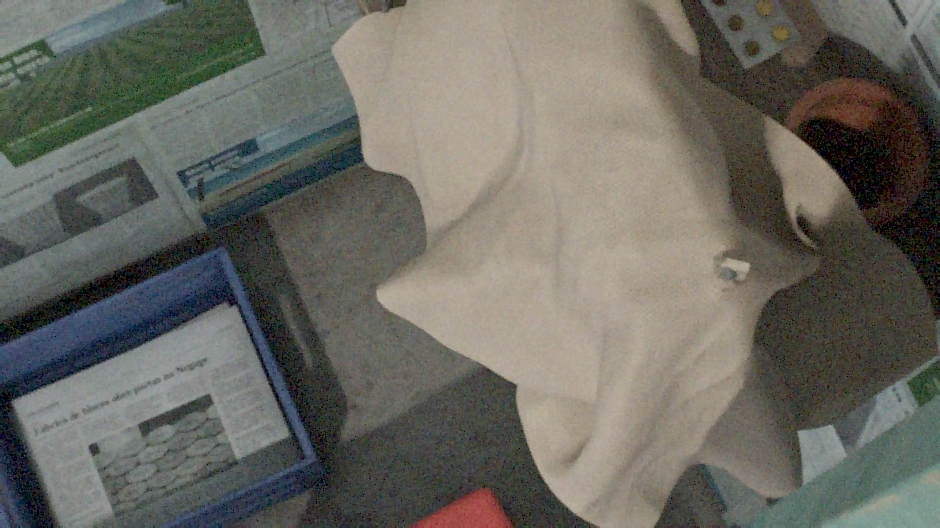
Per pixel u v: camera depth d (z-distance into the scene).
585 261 0.768
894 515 0.255
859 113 0.852
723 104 0.891
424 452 1.856
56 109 1.429
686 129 0.764
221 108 1.598
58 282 1.836
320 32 1.535
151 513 1.809
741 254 0.747
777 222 0.847
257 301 1.905
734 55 0.914
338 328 1.896
